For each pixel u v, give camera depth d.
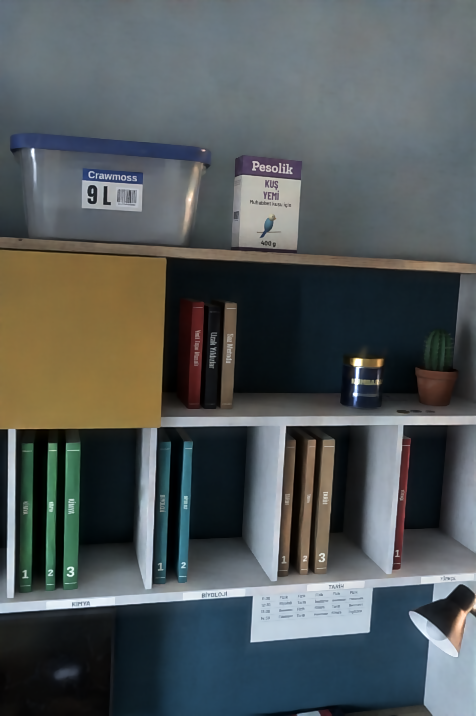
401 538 1.449
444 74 1.598
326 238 1.580
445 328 1.650
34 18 1.378
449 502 1.670
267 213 1.292
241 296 1.521
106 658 1.422
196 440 1.538
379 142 1.581
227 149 1.501
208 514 1.567
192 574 1.385
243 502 1.584
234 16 1.469
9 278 1.146
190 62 1.460
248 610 1.621
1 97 1.382
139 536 1.412
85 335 1.187
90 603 1.269
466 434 1.606
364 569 1.448
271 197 1.290
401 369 1.636
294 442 1.365
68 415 1.197
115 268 1.185
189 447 1.315
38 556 1.434
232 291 1.515
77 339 1.185
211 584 1.345
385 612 1.709
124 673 1.568
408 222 1.623
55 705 1.409
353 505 1.596
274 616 1.637
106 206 1.199
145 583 1.309
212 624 1.604
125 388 1.215
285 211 1.302
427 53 1.581
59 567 1.387
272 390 1.566
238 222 1.284
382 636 1.716
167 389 1.508
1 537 1.464
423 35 1.574
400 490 1.434
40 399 1.183
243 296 1.522
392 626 1.719
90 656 1.413
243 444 1.566
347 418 1.345
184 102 1.467
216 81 1.478
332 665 1.693
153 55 1.440
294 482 1.447
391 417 1.367
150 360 1.219
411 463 1.674
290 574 1.407
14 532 1.239
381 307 1.604
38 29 1.382
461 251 1.665
